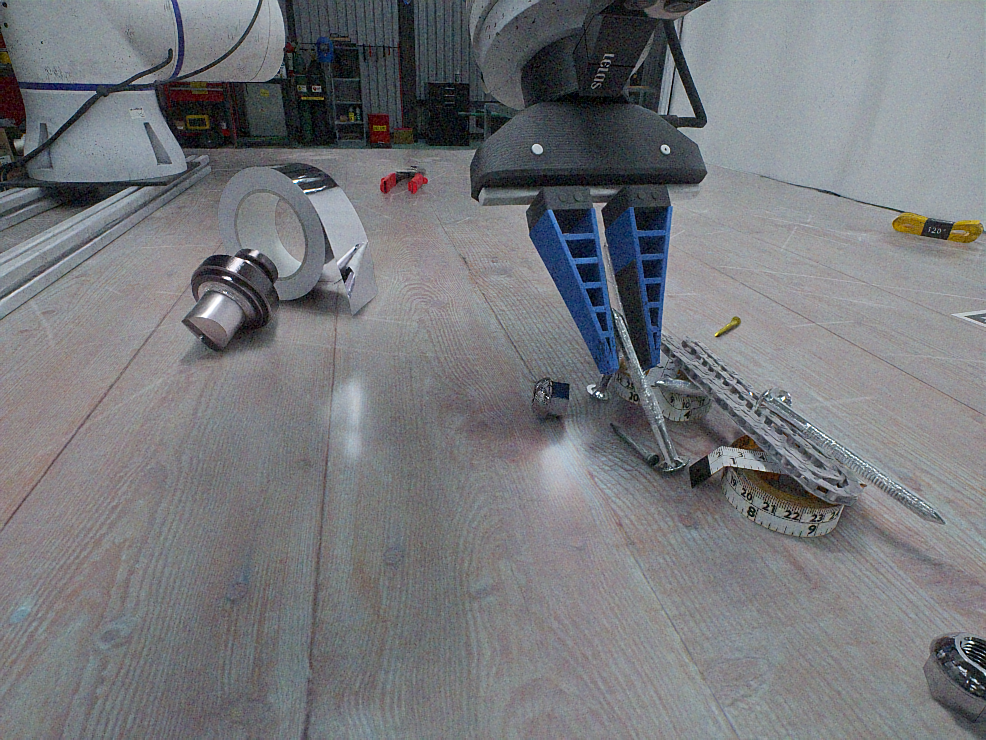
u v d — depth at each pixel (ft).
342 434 1.011
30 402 1.077
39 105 2.383
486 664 0.623
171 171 2.685
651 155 0.948
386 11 26.987
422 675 0.610
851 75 3.283
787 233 2.478
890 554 0.787
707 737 0.560
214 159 3.996
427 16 27.523
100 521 0.802
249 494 0.862
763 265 2.029
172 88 24.412
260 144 21.952
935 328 1.538
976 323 1.578
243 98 27.175
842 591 0.727
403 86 28.373
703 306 1.640
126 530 0.788
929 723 0.579
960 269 2.053
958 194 2.712
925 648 0.656
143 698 0.579
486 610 0.686
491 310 1.566
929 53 2.795
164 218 2.408
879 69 3.070
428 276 1.814
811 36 3.484
